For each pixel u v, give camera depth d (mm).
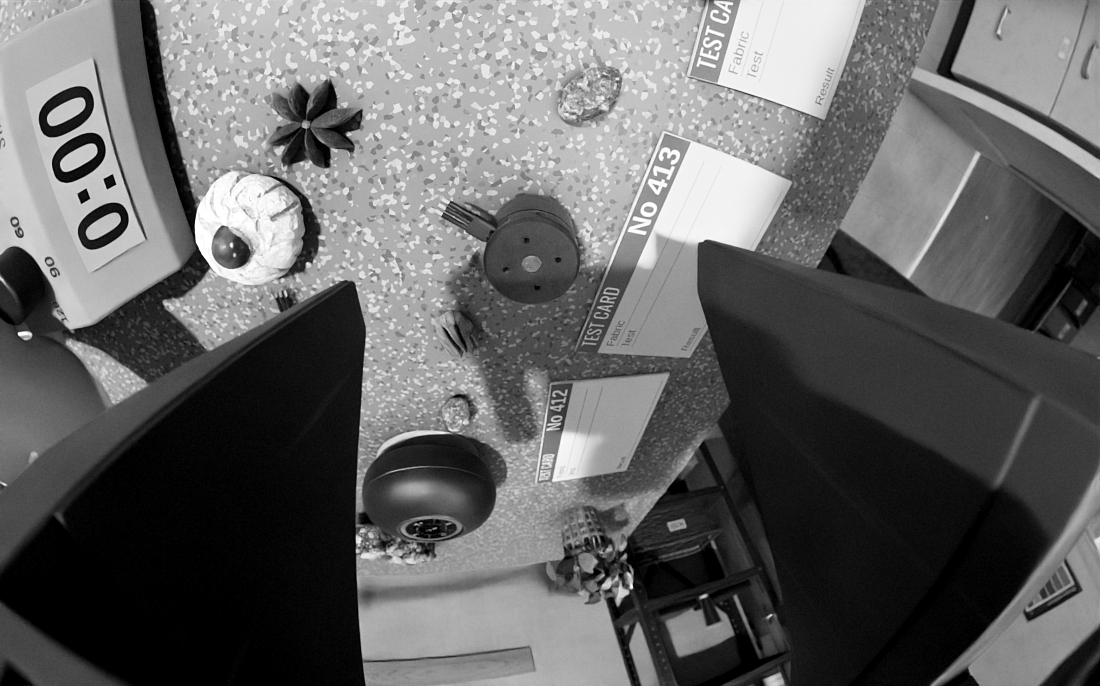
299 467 52
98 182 73
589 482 355
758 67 141
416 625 1180
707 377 287
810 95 153
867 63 145
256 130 112
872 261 889
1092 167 416
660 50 132
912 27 132
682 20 125
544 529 410
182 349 159
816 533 53
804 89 150
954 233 1604
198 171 112
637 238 189
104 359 142
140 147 83
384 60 112
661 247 196
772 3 121
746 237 204
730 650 1311
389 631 1136
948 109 915
